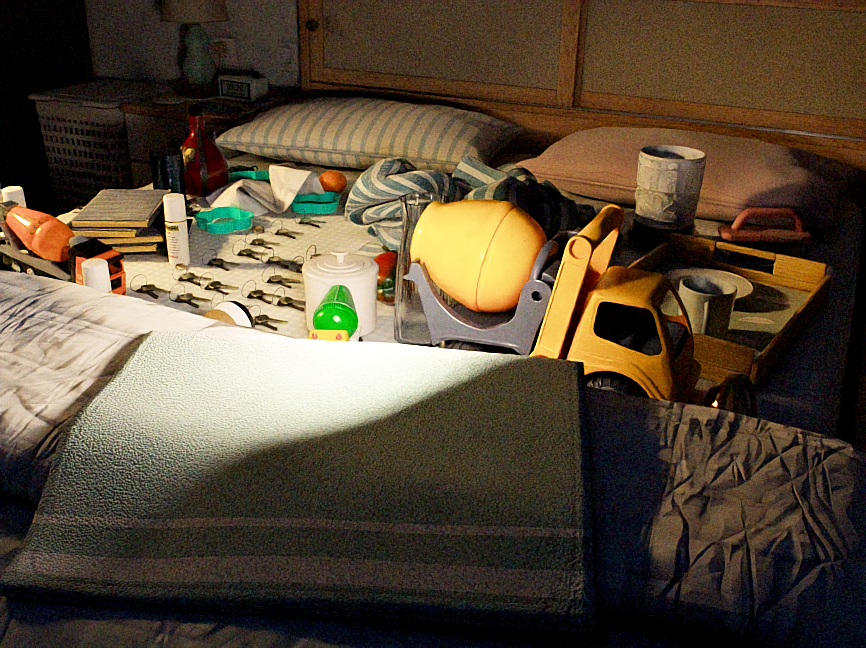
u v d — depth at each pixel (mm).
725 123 2189
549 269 1031
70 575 692
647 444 786
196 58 2778
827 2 1997
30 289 1067
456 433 781
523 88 2353
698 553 658
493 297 1048
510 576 650
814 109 2090
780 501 713
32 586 680
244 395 841
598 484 742
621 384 1000
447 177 1536
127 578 687
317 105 2213
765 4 2053
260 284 1465
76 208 1799
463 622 631
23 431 809
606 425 808
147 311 1021
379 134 2059
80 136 2789
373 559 667
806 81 2076
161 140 2676
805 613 616
